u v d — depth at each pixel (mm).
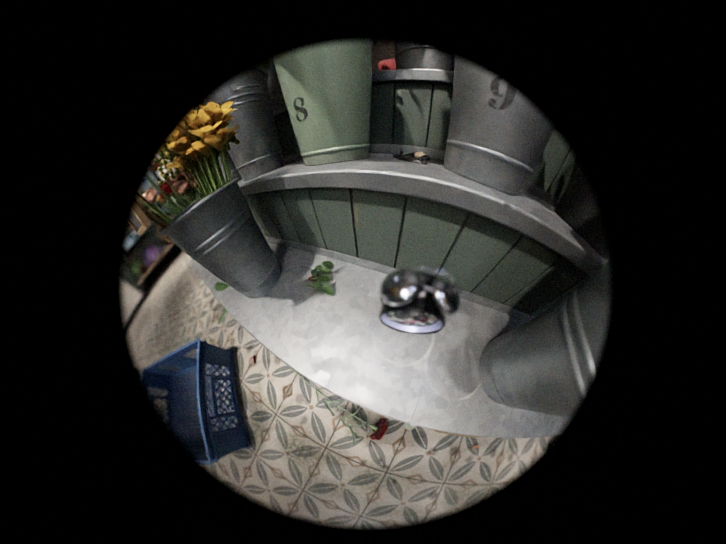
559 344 66
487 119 78
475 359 212
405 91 160
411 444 256
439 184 136
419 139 253
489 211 129
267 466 188
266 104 163
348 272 349
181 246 126
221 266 195
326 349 244
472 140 113
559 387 50
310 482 177
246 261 233
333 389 203
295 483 167
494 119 72
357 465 223
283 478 172
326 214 263
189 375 317
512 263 170
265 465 189
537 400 72
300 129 164
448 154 167
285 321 278
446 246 214
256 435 249
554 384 57
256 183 232
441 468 192
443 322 171
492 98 53
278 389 356
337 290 320
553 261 120
